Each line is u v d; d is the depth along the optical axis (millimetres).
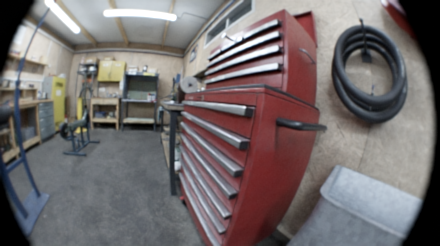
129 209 739
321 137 504
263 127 267
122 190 923
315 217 202
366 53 209
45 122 862
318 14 380
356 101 293
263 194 343
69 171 750
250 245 477
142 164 1512
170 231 664
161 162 1688
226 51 638
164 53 3379
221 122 406
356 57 274
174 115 950
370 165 238
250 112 273
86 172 911
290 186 451
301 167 461
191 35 2717
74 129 1076
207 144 473
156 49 3240
